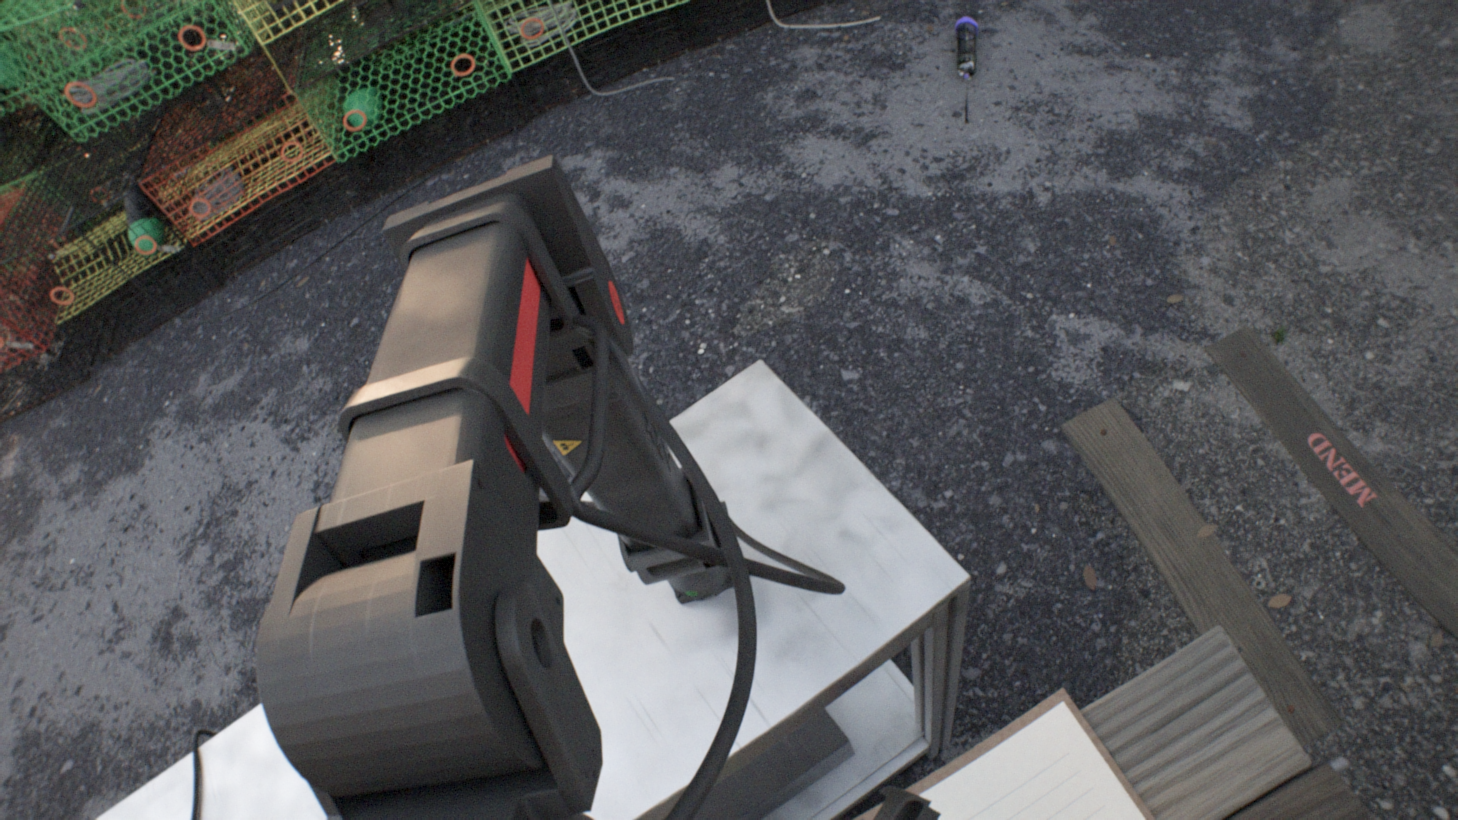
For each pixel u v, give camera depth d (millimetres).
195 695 1643
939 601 670
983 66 2252
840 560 711
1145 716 504
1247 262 1658
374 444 235
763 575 338
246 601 1763
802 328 1834
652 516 557
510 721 178
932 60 2315
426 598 181
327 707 170
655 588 736
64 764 1613
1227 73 2041
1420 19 1998
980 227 1888
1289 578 1261
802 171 2133
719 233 2066
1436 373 1393
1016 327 1707
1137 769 486
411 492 206
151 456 2157
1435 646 1133
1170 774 477
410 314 291
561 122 2541
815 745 1088
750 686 251
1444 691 1096
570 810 188
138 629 1794
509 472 242
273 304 2398
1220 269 1665
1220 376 1521
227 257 2640
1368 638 1165
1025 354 1664
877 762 1147
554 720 187
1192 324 1605
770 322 1861
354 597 181
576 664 710
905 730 1165
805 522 739
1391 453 1328
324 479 1917
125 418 2304
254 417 2118
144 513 2027
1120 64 2148
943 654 799
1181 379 1541
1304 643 1192
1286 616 1226
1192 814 458
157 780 723
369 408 246
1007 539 1454
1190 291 1653
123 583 1896
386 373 264
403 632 171
